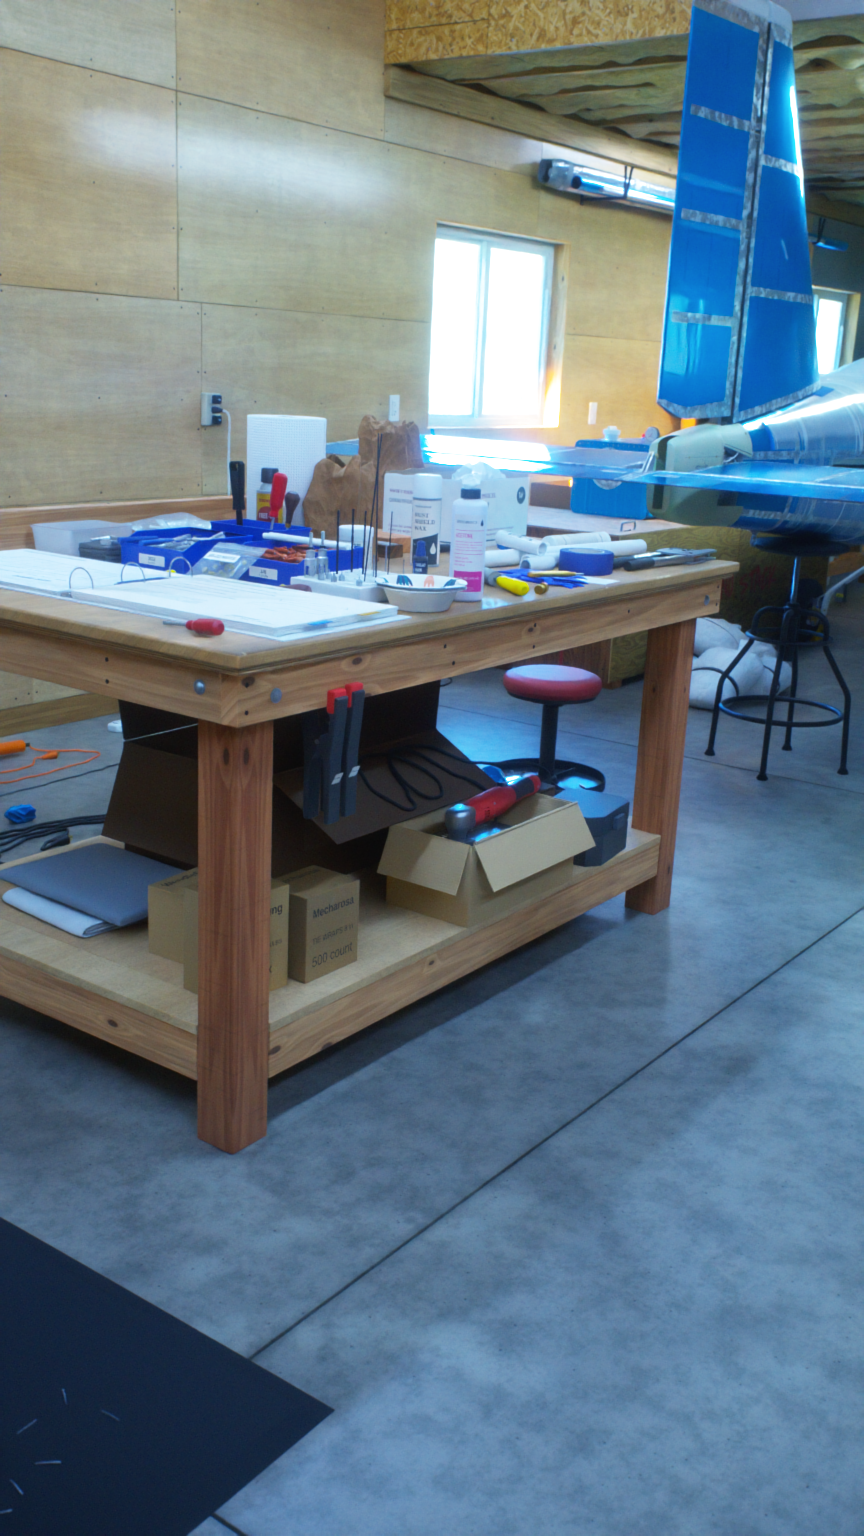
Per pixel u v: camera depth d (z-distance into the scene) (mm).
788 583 7763
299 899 2678
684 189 4032
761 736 5696
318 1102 2729
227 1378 1972
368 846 3345
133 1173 2468
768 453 4578
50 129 4861
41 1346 2020
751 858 4237
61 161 4919
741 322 4439
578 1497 1811
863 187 9403
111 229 5136
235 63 5446
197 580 2774
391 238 6346
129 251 5218
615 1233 2360
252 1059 2526
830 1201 2484
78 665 2469
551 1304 2175
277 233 5786
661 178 8082
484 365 7259
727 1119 2739
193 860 3090
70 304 5053
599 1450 1890
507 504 3715
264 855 2444
